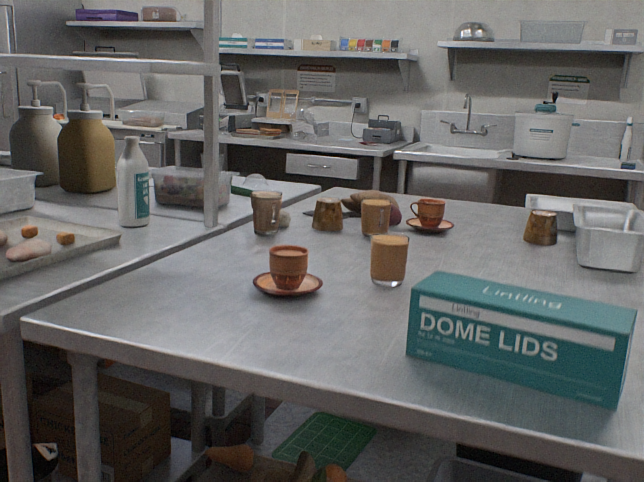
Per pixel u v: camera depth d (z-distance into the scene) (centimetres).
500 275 140.5
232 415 204.0
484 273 141.5
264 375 90.0
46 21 488.9
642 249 144.1
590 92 399.7
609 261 146.6
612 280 140.5
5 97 471.8
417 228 177.3
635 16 381.9
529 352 87.6
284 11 461.2
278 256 119.4
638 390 89.4
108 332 101.1
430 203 175.7
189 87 503.5
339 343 100.8
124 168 164.2
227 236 163.6
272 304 116.6
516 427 78.4
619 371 81.9
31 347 242.1
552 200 206.8
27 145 214.5
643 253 144.9
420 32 429.6
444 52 426.7
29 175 180.6
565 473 170.5
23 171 187.7
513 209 215.9
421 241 167.3
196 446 186.4
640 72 387.2
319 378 88.8
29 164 216.0
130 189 165.6
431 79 433.7
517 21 406.2
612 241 145.2
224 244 155.9
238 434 237.2
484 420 79.7
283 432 194.0
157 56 508.0
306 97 469.4
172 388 215.8
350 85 455.3
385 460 182.1
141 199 168.0
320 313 113.2
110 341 99.2
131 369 228.1
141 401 175.0
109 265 135.3
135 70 138.8
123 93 514.4
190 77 501.2
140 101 512.3
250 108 468.5
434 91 434.7
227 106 476.6
